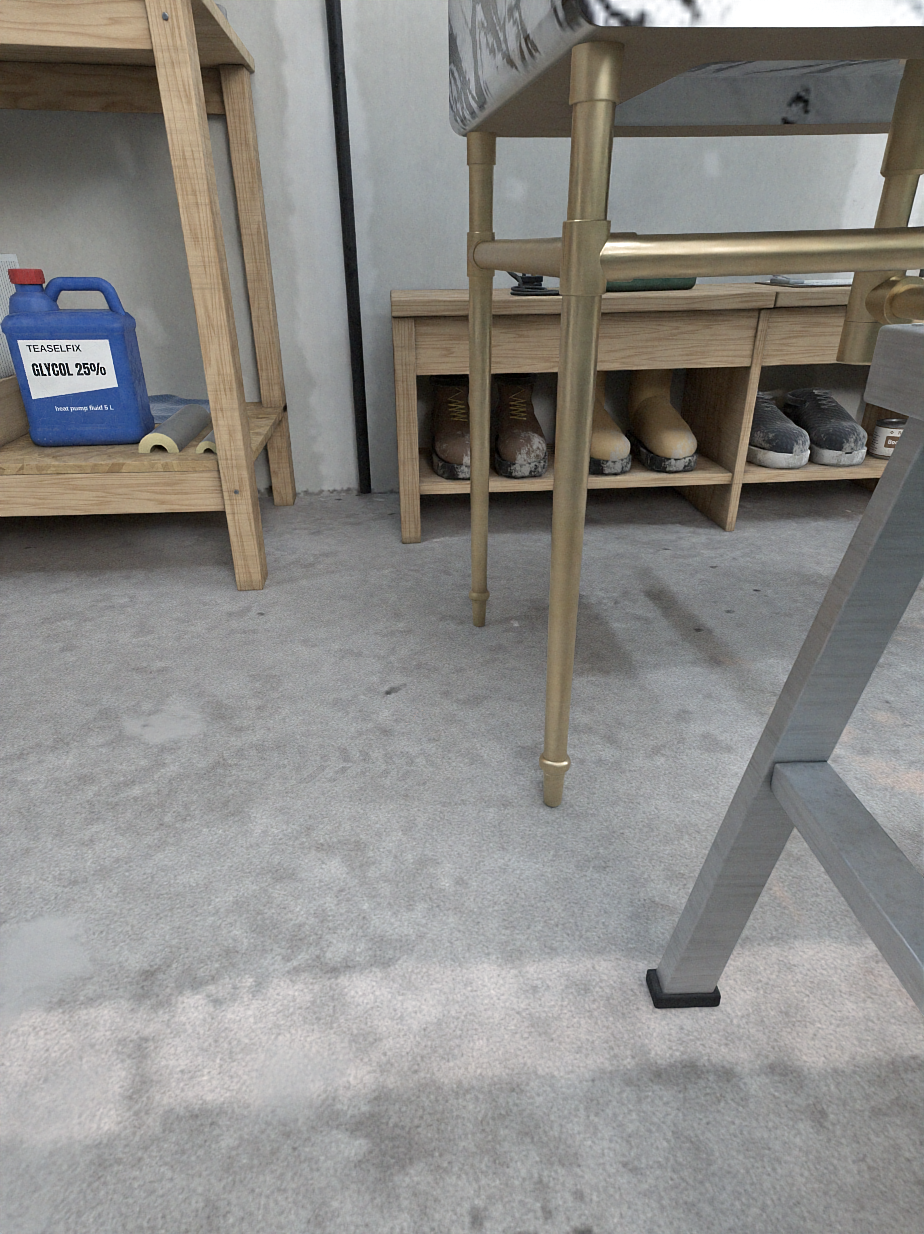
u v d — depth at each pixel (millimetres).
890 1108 546
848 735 949
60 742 952
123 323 1320
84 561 1505
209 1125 538
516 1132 530
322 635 1207
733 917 576
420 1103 548
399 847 777
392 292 1590
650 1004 616
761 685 1057
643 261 599
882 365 416
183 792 860
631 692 1043
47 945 676
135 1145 527
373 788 862
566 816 817
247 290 1690
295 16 1498
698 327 1448
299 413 1810
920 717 984
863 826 458
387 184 1626
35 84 1481
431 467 1655
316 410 1810
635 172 1654
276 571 1451
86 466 1278
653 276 612
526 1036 592
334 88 1499
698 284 1714
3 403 1392
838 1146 524
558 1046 585
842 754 914
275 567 1469
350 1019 606
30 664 1132
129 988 636
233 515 1307
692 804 833
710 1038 591
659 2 496
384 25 1514
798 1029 598
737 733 954
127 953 667
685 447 1568
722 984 633
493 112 803
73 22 1023
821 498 1830
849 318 871
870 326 857
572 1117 539
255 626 1238
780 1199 496
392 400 1814
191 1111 546
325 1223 485
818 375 1871
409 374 1437
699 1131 531
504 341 1430
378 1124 536
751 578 1397
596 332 619
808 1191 500
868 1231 481
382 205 1641
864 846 443
